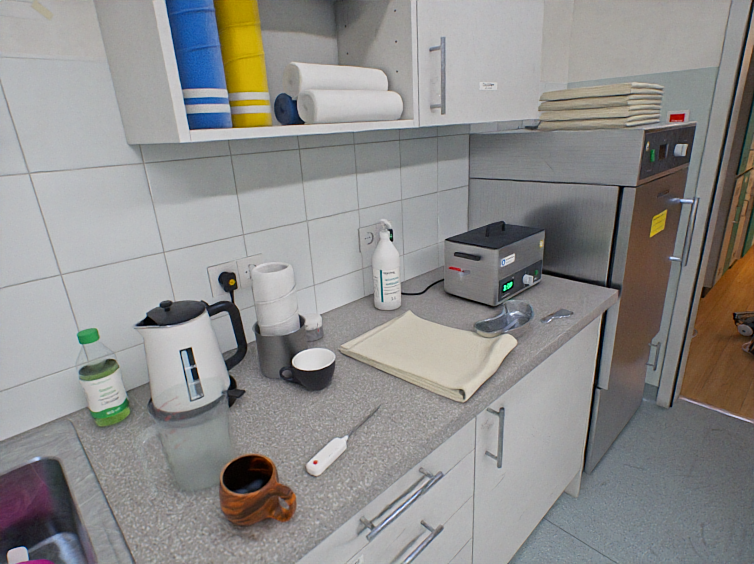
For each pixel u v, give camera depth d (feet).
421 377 3.121
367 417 2.784
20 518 2.615
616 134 4.323
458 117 3.801
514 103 4.363
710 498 5.557
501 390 3.173
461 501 3.385
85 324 3.009
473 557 3.765
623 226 4.510
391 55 3.417
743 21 5.377
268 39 3.385
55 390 2.966
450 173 5.456
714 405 7.283
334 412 2.901
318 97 2.883
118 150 2.931
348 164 4.310
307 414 2.897
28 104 2.568
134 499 2.292
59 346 2.929
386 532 2.750
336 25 3.764
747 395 7.485
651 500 5.577
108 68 2.800
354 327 4.116
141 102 2.533
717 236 10.826
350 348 3.586
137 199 3.072
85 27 2.680
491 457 3.455
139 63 2.392
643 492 5.701
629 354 5.479
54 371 2.939
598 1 6.458
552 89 6.782
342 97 3.013
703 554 4.867
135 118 2.686
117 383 2.871
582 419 5.122
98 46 2.744
